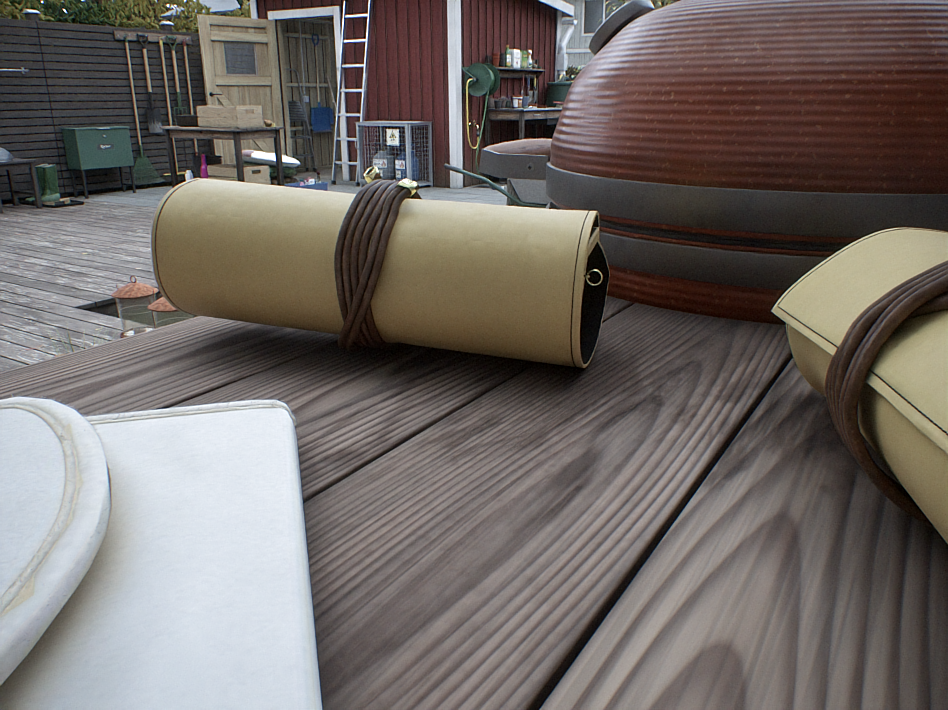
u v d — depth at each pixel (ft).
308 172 35.478
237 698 0.535
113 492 0.815
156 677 0.545
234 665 0.566
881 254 1.046
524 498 0.931
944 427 0.628
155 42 28.928
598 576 0.780
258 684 0.552
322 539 0.847
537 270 1.220
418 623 0.712
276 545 0.725
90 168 26.592
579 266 1.202
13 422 0.886
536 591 0.757
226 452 0.897
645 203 1.755
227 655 0.574
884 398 0.787
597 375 1.338
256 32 31.363
